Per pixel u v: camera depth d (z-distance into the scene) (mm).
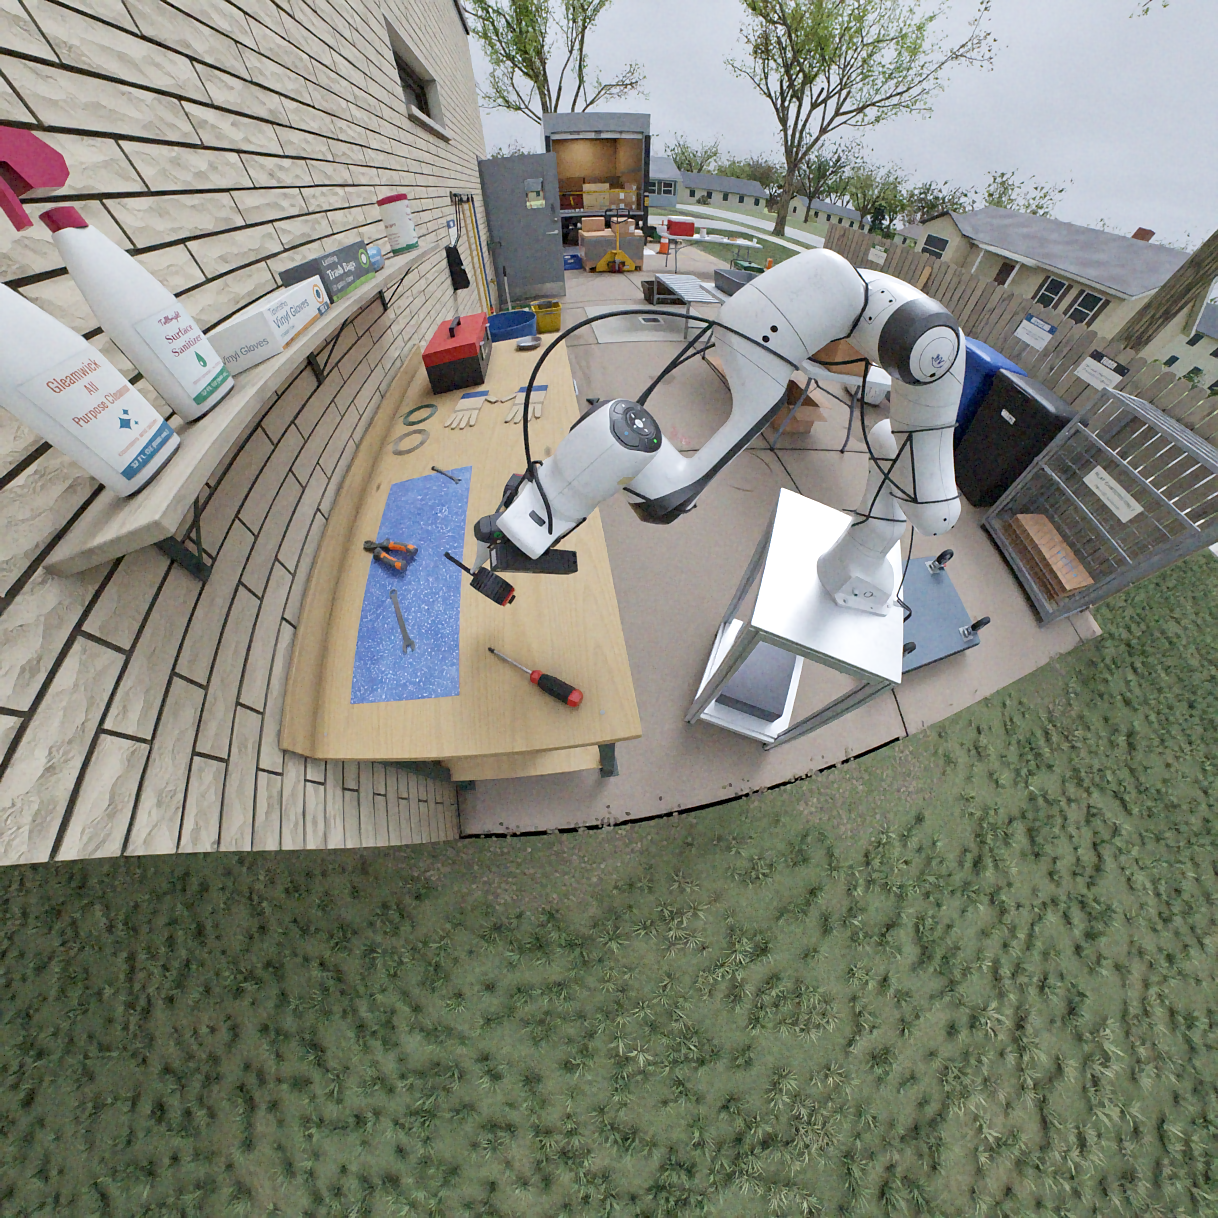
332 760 614
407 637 717
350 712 641
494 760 1220
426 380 1293
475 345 1083
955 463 2250
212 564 418
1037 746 1226
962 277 1904
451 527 866
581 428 378
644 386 2751
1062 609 1586
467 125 1942
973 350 1683
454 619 744
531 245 3482
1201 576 1823
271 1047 678
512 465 970
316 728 618
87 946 697
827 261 247
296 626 640
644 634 1695
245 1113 530
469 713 650
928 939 893
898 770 1312
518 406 1113
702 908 1091
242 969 810
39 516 168
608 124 4470
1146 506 1154
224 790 365
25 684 151
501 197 2846
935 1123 528
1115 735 1187
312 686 640
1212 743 1020
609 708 656
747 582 1301
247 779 414
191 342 234
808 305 275
